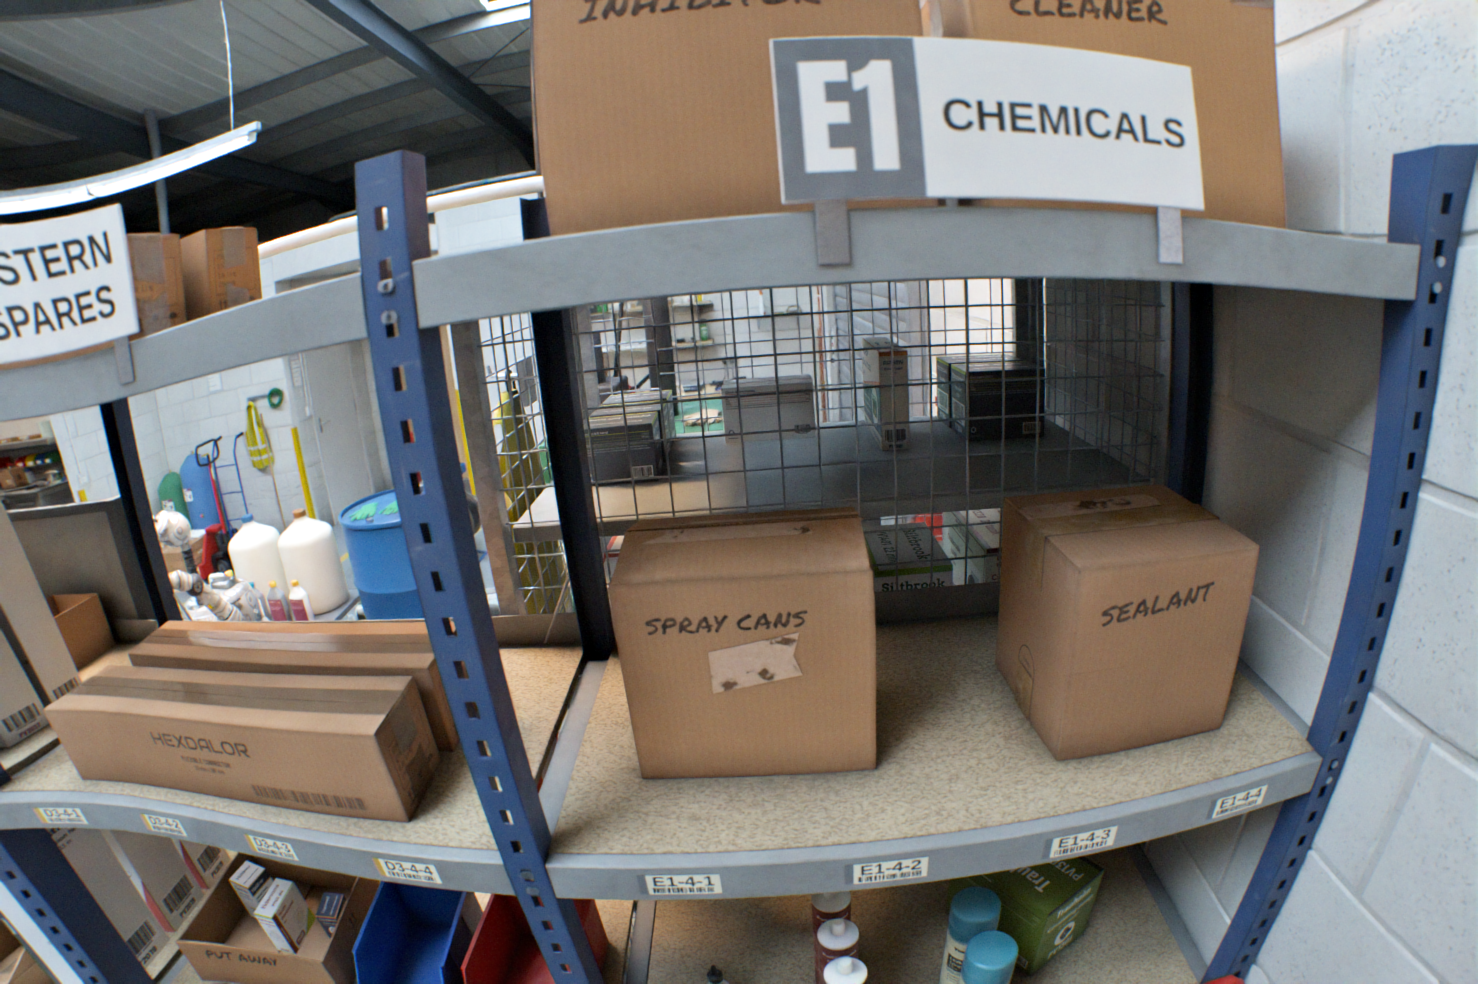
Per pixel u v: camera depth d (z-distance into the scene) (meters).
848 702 0.699
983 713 0.798
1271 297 0.724
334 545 3.128
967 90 0.415
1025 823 0.622
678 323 0.933
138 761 0.649
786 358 6.923
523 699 0.894
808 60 0.410
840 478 1.139
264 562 3.026
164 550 5.214
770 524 0.727
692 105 0.524
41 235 0.419
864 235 0.452
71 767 0.686
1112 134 0.421
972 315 2.041
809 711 0.703
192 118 5.488
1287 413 0.726
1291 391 0.713
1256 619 0.816
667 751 0.723
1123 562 0.628
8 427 6.617
